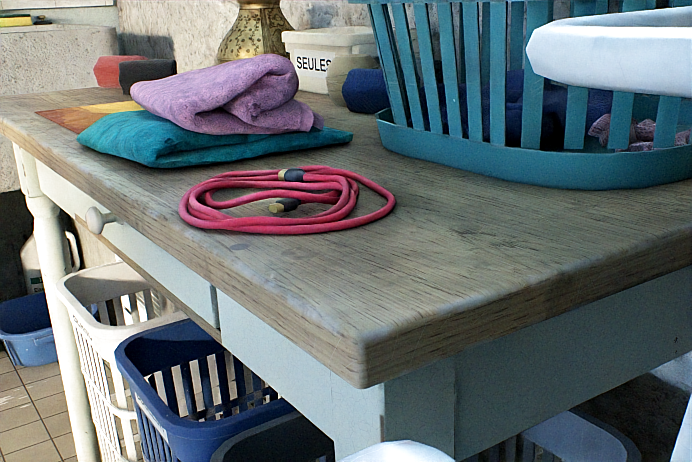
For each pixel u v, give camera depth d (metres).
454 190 0.577
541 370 0.520
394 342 0.354
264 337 0.587
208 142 0.690
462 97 0.740
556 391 0.535
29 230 2.416
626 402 0.992
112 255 2.087
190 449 0.847
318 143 0.740
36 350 1.984
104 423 1.239
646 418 0.973
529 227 0.483
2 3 2.214
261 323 0.586
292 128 0.703
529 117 0.562
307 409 0.548
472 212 0.520
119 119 0.765
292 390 0.563
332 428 0.520
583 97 0.548
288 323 0.397
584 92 0.546
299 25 1.487
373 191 0.584
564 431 0.831
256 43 1.226
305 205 0.555
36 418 1.761
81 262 2.448
